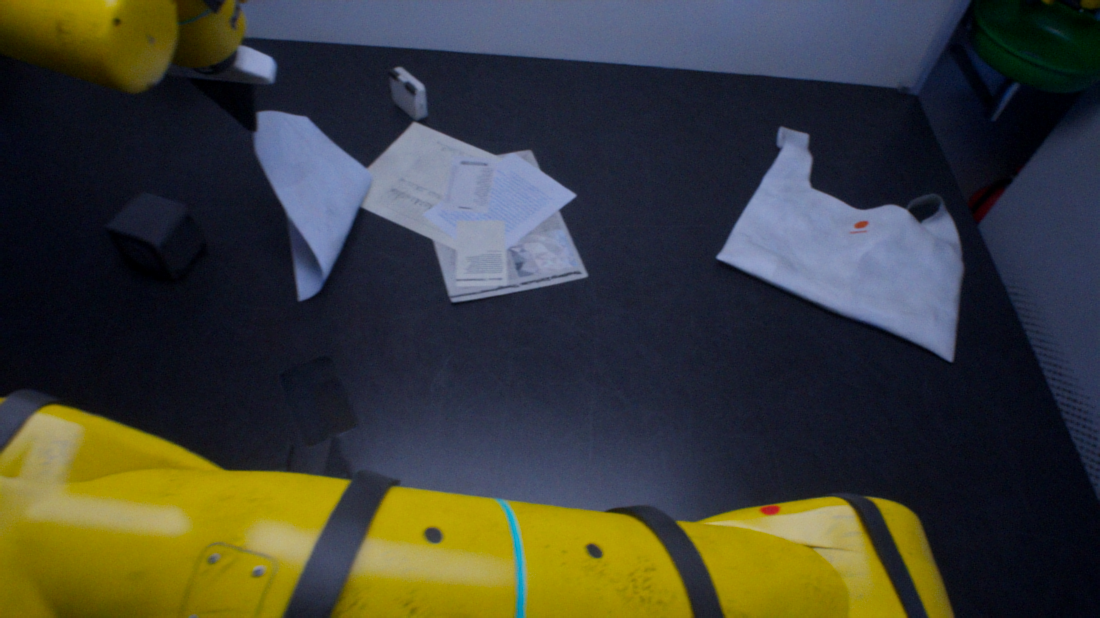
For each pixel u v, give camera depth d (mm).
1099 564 811
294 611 226
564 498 827
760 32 1309
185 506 253
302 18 1325
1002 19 1435
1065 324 1483
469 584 256
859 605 321
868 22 1281
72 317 939
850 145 1268
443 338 956
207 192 1098
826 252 1087
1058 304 1502
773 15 1280
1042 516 846
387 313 976
